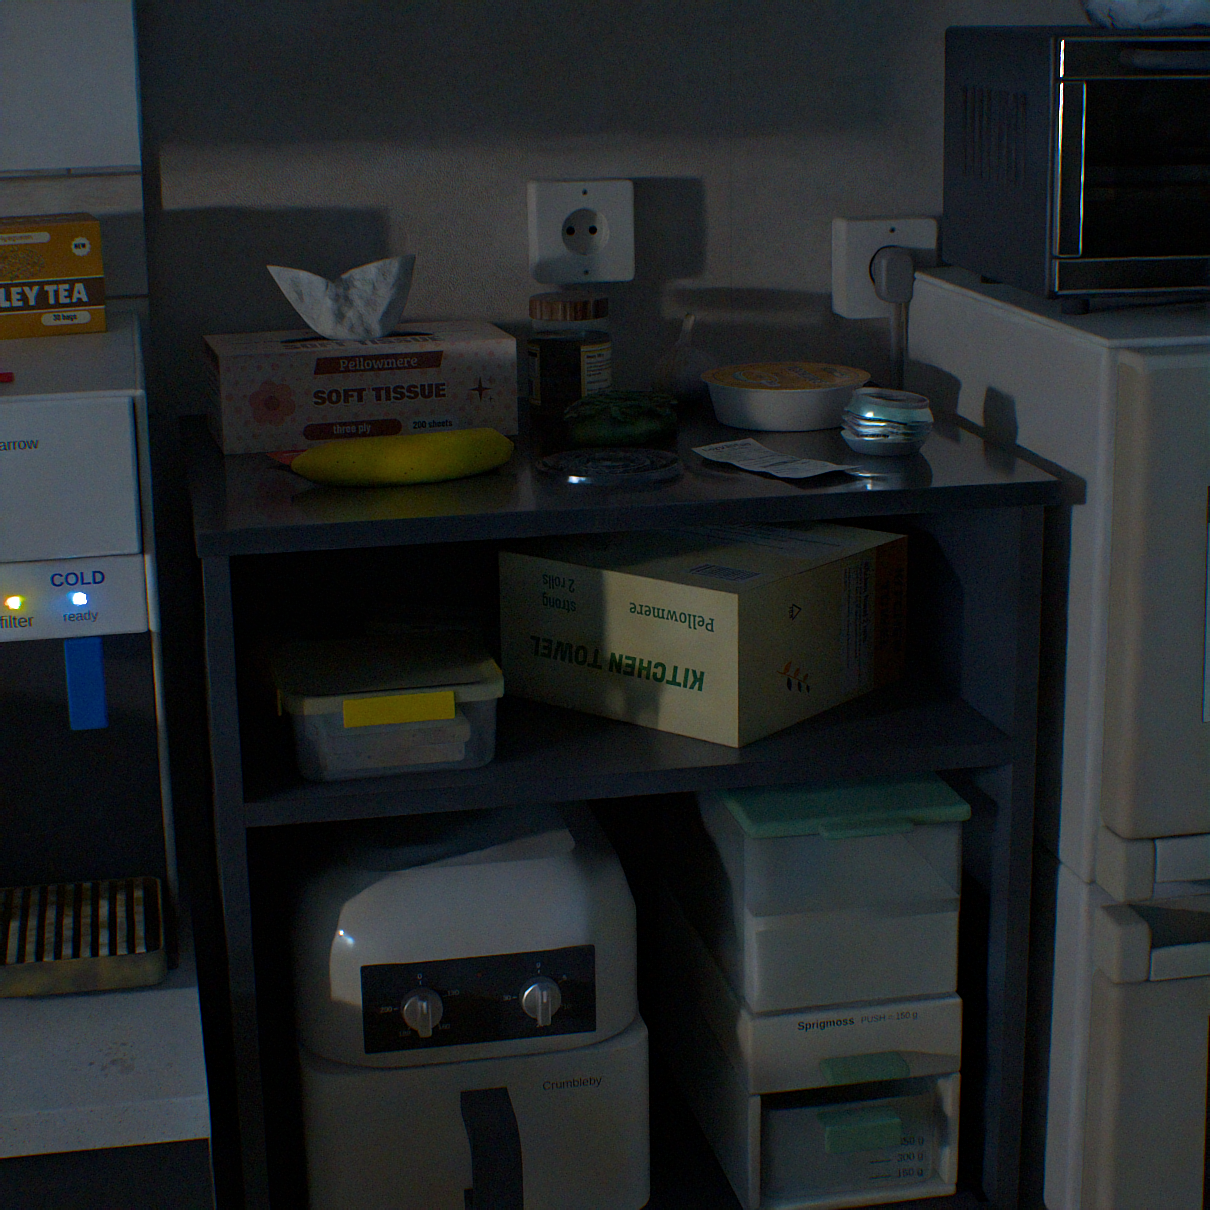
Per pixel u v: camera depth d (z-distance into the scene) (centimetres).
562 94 196.3
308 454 166.1
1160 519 159.0
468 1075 170.6
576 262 196.3
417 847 174.9
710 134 199.7
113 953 165.2
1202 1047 170.4
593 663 178.6
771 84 199.7
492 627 192.6
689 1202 183.3
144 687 170.2
